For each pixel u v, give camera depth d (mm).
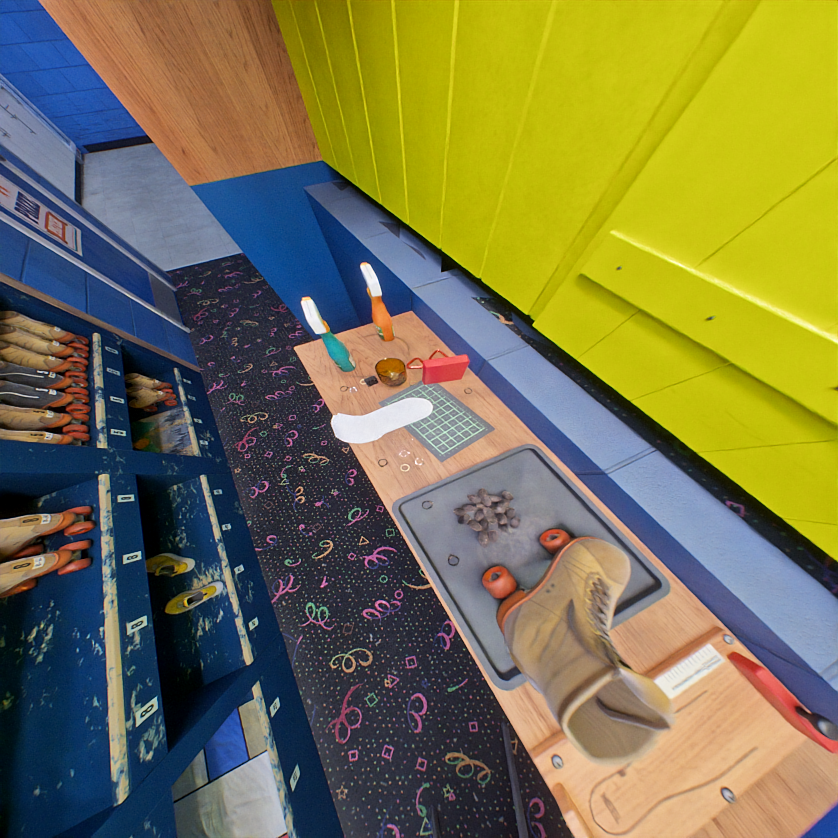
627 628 383
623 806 297
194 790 741
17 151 2510
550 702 206
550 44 252
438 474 505
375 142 589
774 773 313
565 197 321
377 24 403
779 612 322
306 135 843
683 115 198
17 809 502
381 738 893
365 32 432
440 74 364
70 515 697
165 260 2399
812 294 196
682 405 329
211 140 773
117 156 3791
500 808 813
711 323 252
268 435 1479
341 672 979
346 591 1103
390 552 1170
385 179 645
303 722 899
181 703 794
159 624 932
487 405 578
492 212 428
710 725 325
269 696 852
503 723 898
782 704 312
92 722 557
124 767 523
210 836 701
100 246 1594
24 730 555
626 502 412
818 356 207
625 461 421
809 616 319
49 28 2989
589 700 222
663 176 226
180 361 1593
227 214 953
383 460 523
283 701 883
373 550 1176
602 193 287
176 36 604
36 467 685
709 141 195
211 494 1162
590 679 199
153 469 981
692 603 395
